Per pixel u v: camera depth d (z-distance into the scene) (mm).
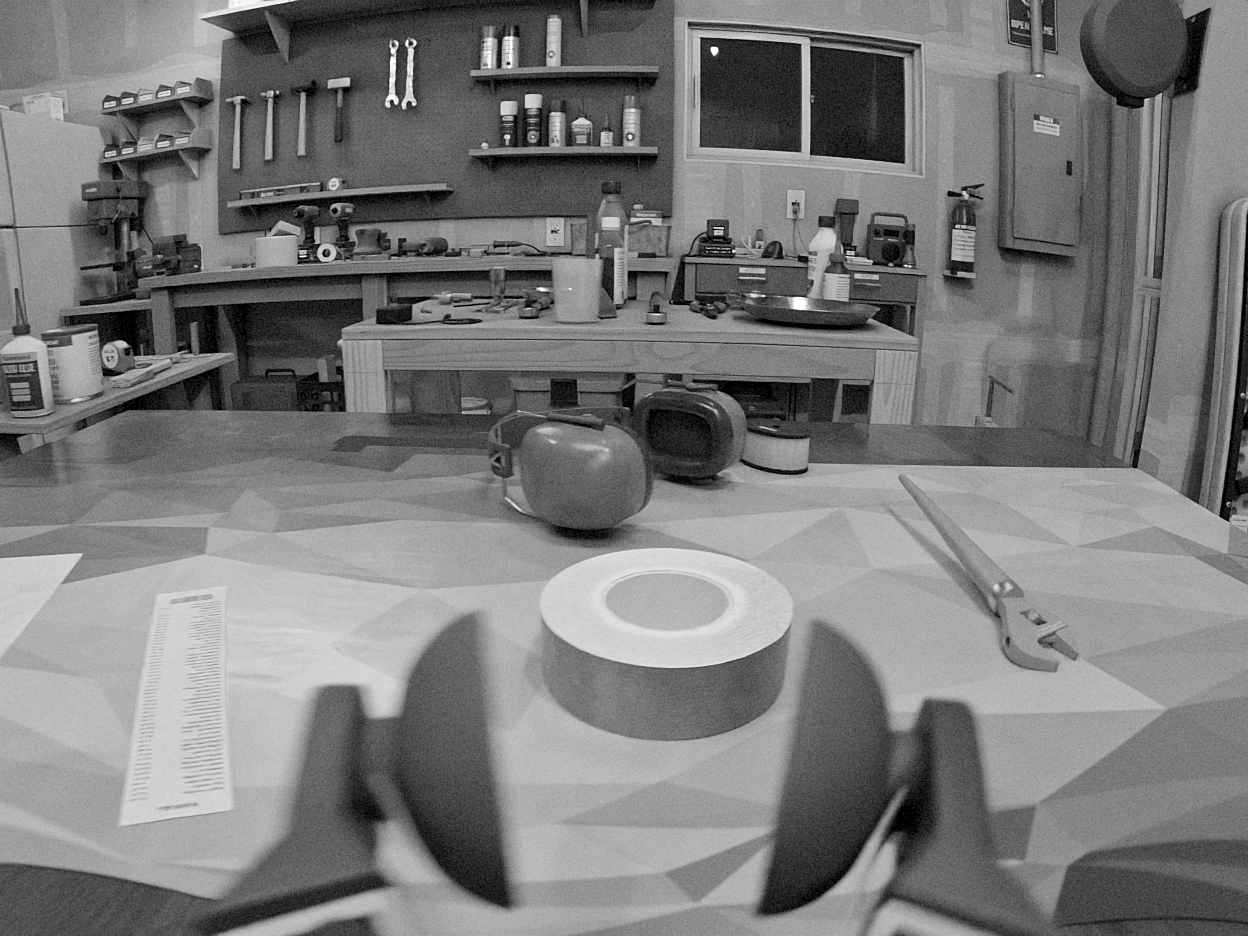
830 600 502
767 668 368
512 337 1034
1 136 2186
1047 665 394
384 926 57
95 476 712
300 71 2719
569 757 343
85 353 1035
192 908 224
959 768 70
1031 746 329
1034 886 239
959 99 2676
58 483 683
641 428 742
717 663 347
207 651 406
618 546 591
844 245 2780
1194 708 336
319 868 56
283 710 361
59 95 2475
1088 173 2717
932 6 2567
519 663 424
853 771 72
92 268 2614
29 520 578
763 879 70
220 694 365
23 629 397
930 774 73
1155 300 2613
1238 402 1349
